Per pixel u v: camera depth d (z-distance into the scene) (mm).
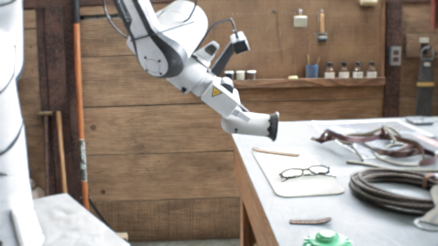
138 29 992
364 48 3085
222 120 1200
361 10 3039
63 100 3060
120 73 3062
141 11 969
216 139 3174
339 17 3040
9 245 892
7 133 874
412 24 3107
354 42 3074
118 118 3113
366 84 3043
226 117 1150
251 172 1412
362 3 2991
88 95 3076
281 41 3049
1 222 878
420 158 1496
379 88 3171
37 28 2976
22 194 915
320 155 1559
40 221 1061
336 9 3030
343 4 3026
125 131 3131
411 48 3113
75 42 2959
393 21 3083
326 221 1049
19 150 904
